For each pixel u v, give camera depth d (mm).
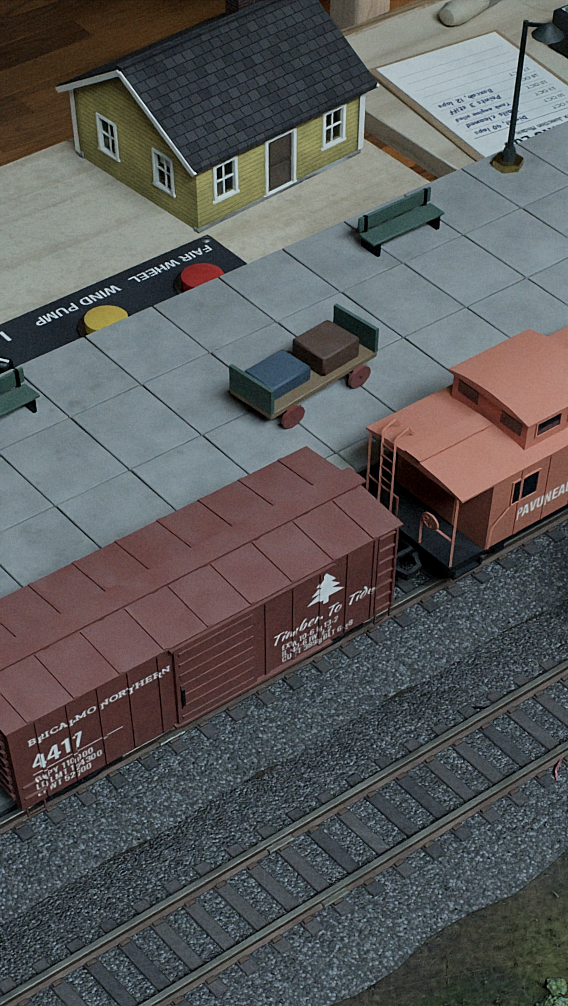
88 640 763
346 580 817
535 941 781
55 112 2581
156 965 766
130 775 831
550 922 787
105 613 769
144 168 1183
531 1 1363
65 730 761
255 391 910
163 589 782
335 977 766
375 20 1345
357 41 1327
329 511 813
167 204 1188
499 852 805
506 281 1007
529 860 805
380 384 952
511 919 788
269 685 863
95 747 785
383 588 844
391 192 1208
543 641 883
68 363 963
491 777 829
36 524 886
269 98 1158
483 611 898
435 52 1310
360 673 871
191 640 769
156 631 769
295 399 921
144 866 801
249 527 802
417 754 829
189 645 772
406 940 779
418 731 847
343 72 1182
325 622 832
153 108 1126
